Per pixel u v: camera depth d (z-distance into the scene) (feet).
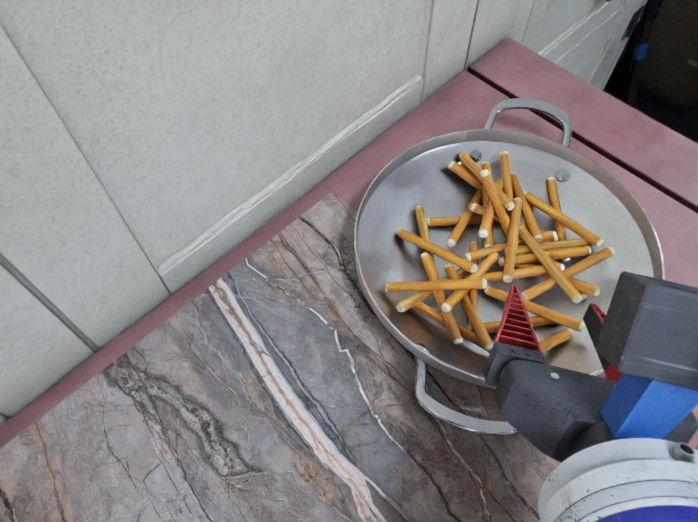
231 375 1.850
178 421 1.779
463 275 1.972
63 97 1.290
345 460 1.711
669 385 0.951
